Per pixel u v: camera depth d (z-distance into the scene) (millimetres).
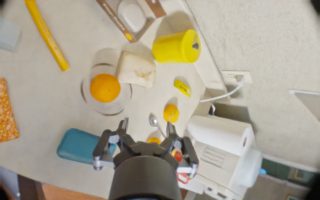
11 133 262
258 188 2085
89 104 380
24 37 270
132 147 198
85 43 355
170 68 568
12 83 266
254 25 414
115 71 418
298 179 1607
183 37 406
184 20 485
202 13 470
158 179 139
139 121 498
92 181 408
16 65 267
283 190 1880
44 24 278
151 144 221
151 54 497
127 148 207
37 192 658
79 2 330
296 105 581
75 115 360
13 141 275
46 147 322
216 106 959
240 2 381
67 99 343
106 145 211
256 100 701
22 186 698
